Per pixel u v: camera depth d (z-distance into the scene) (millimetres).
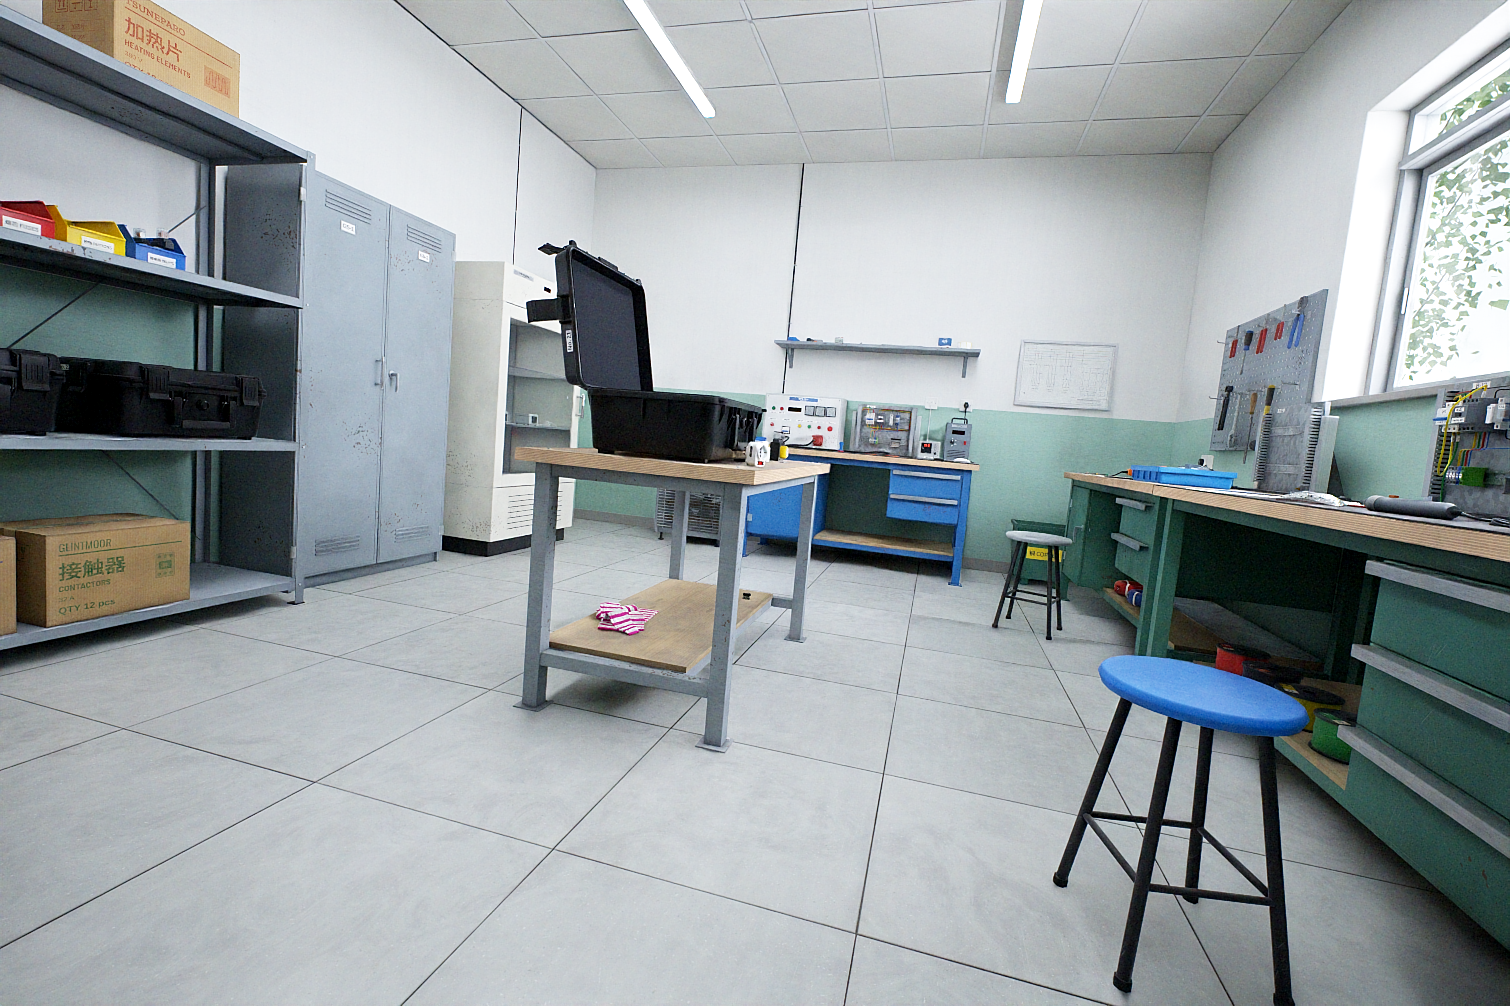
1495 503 1713
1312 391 2908
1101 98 3879
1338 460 2665
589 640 2008
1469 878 982
